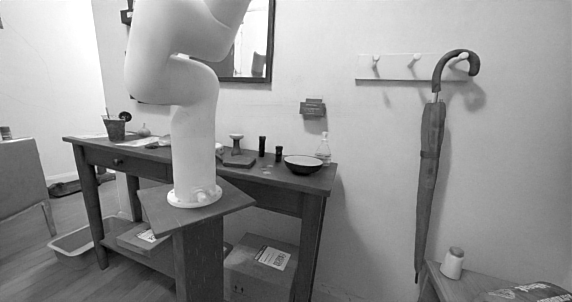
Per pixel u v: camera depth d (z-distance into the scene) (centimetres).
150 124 122.1
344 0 73.2
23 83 182.0
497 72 62.7
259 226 108.7
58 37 198.7
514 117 63.5
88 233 133.9
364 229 88.3
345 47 76.2
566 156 61.1
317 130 86.6
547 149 62.3
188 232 44.0
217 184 56.1
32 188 121.7
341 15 74.5
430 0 64.8
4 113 174.5
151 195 47.0
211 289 52.2
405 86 72.0
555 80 58.7
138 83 31.8
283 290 71.4
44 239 135.3
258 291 75.2
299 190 55.9
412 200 79.0
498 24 60.4
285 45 83.9
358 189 85.6
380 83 74.6
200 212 41.2
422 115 66.7
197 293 49.4
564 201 63.4
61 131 210.8
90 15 219.4
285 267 79.8
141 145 88.0
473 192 71.4
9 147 109.4
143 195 46.7
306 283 64.9
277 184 58.0
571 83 57.7
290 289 70.7
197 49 32.8
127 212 150.3
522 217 68.0
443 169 73.2
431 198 69.4
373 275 91.3
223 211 42.3
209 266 50.1
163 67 30.5
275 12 82.6
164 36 27.8
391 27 69.9
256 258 83.4
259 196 65.6
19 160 114.2
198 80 38.2
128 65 31.7
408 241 82.8
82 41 216.2
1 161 105.6
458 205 73.8
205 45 32.9
